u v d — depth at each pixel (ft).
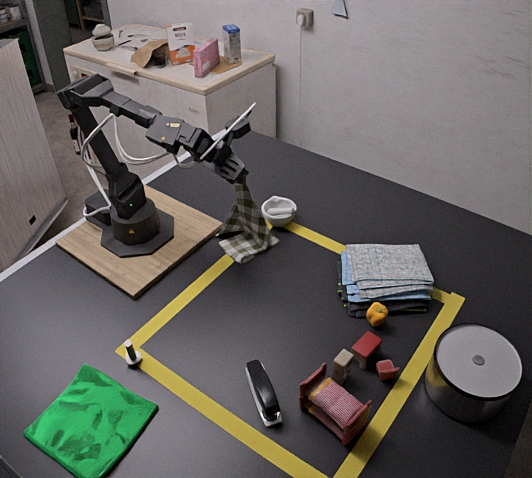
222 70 7.148
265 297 3.815
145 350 3.428
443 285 3.886
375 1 6.415
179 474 2.734
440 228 4.438
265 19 7.710
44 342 3.468
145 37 8.551
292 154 5.446
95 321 3.630
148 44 8.050
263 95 7.867
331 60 7.406
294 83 8.104
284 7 7.361
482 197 7.095
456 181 7.232
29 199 7.532
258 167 5.246
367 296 3.616
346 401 2.818
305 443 2.887
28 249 7.535
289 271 4.033
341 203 4.740
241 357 3.383
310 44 7.470
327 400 2.828
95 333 3.541
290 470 2.754
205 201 4.786
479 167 6.859
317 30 7.248
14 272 4.037
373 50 6.871
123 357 3.378
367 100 7.420
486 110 6.320
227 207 4.707
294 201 4.771
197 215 4.525
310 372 3.283
